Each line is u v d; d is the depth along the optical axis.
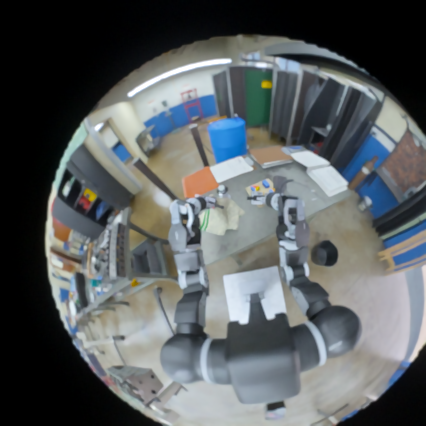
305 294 0.230
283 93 1.077
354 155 1.307
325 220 1.522
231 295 0.813
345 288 1.183
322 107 0.991
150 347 0.910
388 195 1.062
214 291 1.252
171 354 0.112
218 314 1.160
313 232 1.463
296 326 0.172
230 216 0.594
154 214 1.657
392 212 0.790
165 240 1.378
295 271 0.323
